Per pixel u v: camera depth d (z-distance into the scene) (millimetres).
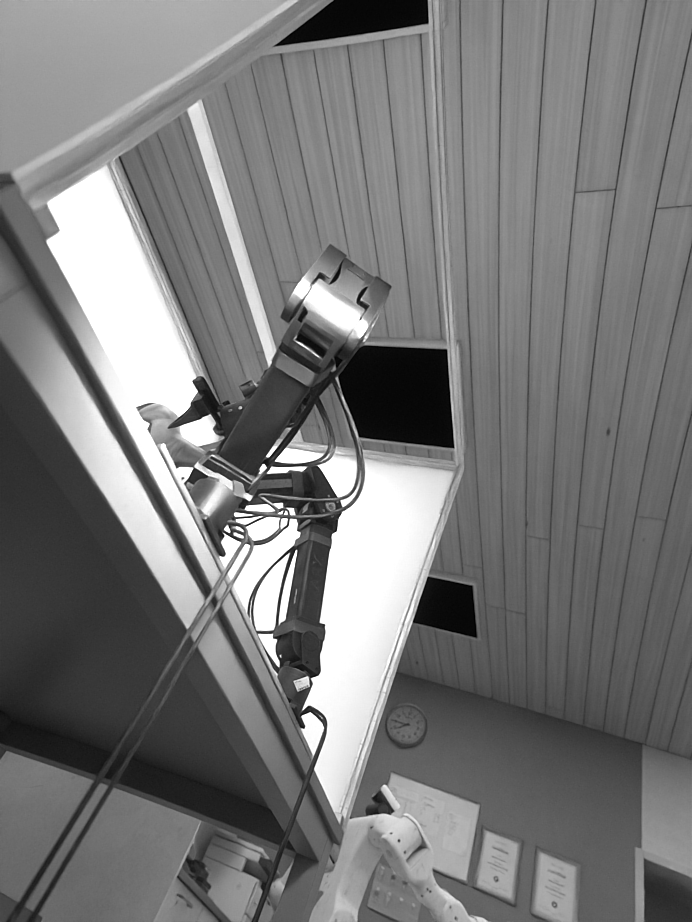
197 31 710
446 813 4360
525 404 2866
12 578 935
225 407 992
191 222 2848
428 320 2743
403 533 1824
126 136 548
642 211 2183
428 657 4774
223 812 1318
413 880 2398
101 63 670
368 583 1720
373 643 1587
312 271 688
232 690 838
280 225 2692
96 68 657
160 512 653
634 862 4051
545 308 2521
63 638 1043
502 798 4380
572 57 1980
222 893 3894
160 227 2930
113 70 640
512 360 2733
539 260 2402
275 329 3090
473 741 4659
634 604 3533
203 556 716
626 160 2103
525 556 3586
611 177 2147
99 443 565
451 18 2020
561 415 2840
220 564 773
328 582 1746
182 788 1367
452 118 2190
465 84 2115
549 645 4092
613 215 2219
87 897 1851
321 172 2474
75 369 532
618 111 2028
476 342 2733
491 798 4390
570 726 4629
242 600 1754
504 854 4165
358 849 2547
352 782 1353
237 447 786
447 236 1467
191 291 3122
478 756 4584
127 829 1948
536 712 4731
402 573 1724
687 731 4173
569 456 2982
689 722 4099
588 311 2471
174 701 1071
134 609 864
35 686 1295
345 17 2078
